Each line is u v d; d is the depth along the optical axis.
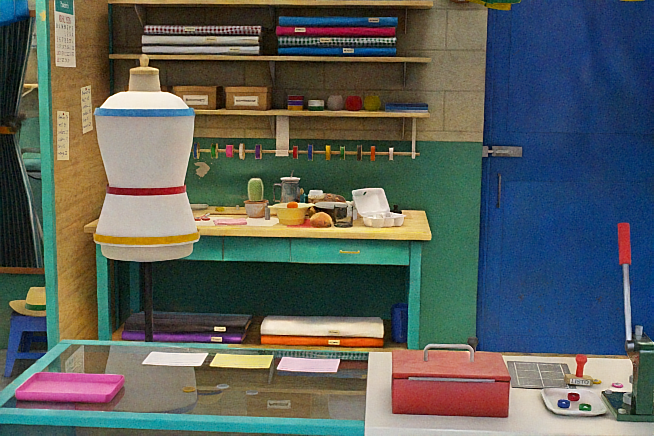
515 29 4.709
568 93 4.741
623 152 4.771
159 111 3.012
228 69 4.768
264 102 4.573
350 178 4.814
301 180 4.831
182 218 3.117
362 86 4.739
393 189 4.809
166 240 3.071
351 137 4.782
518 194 4.834
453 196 4.795
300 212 4.291
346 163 4.804
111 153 3.047
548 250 4.869
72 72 4.197
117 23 4.767
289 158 4.818
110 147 3.041
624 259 1.825
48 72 3.868
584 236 4.846
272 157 4.822
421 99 4.731
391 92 4.734
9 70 4.814
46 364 2.070
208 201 4.878
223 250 4.237
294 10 4.702
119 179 3.066
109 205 3.089
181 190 3.126
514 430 1.722
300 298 4.927
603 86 4.725
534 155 4.802
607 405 1.844
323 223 4.217
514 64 4.735
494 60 4.741
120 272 4.966
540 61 4.725
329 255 4.197
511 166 4.817
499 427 1.736
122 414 1.778
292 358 2.132
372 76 4.728
